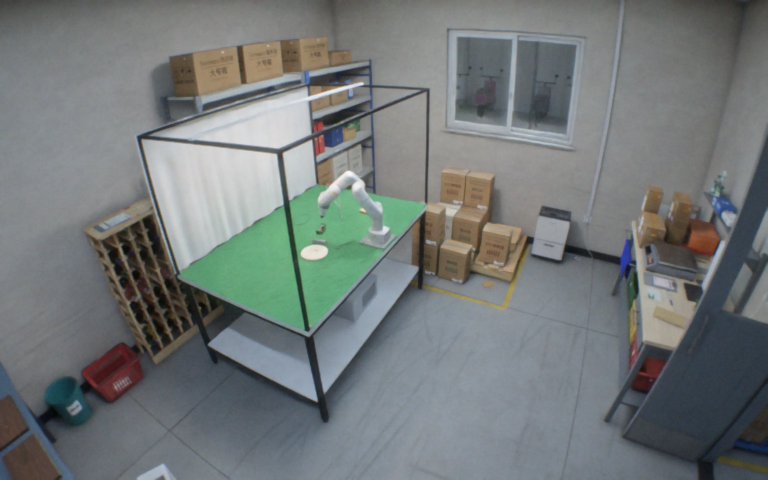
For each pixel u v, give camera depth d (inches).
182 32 105.17
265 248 106.79
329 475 81.27
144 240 104.39
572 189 149.28
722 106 105.59
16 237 76.04
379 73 169.64
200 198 99.83
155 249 105.71
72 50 78.13
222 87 106.64
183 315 121.06
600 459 78.50
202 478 78.83
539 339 117.40
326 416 94.35
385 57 164.57
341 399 101.41
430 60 155.37
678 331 73.34
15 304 77.67
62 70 77.42
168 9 98.46
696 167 119.10
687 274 88.23
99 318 101.07
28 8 65.42
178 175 91.10
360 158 181.89
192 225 98.38
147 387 102.61
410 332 124.18
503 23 133.86
